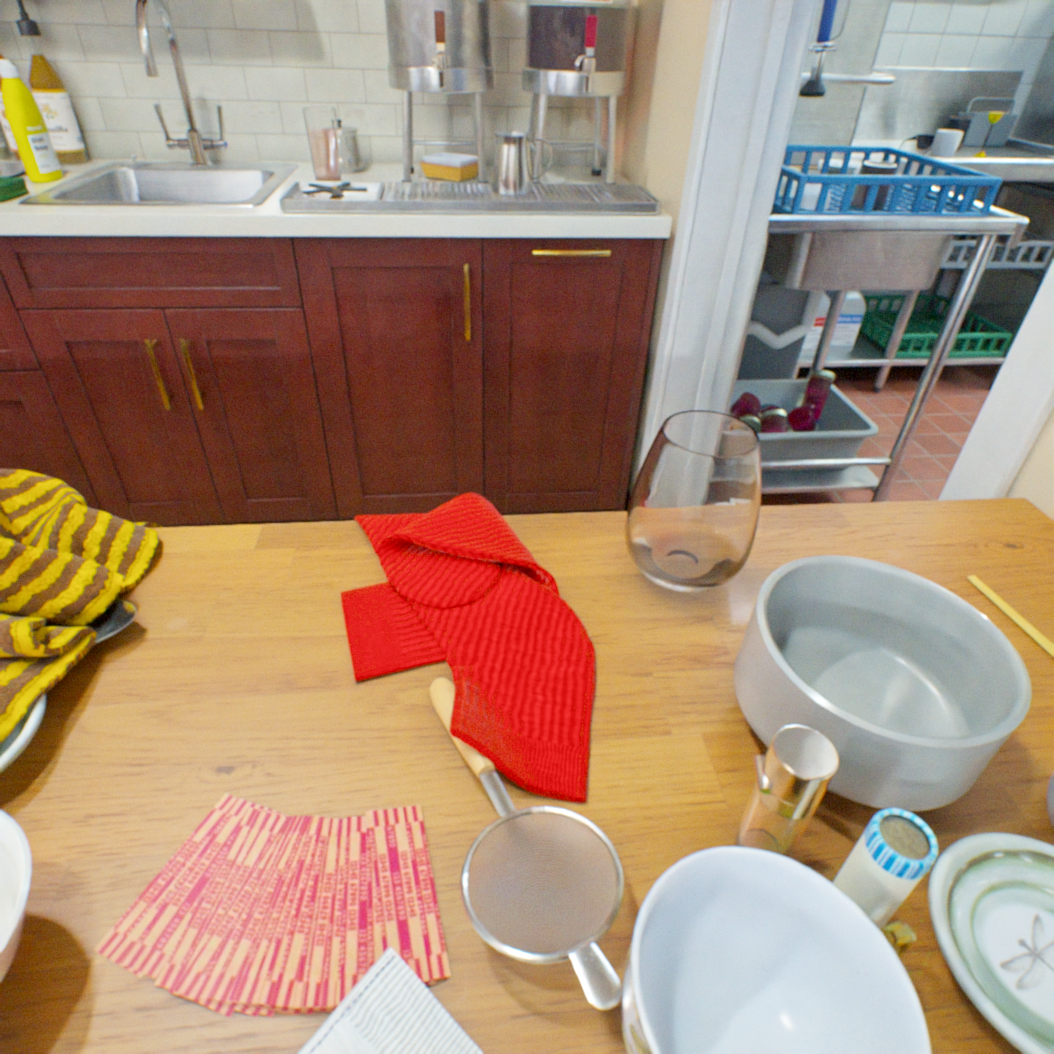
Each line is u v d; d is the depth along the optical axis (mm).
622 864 314
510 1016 265
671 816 334
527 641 419
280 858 308
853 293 2723
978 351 2842
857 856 255
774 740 279
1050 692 404
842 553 507
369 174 1726
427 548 482
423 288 1511
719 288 1462
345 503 1823
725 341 1545
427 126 1829
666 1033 244
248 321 1509
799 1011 249
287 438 1699
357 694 389
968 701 352
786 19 1181
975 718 343
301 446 1708
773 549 508
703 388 1598
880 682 383
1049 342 558
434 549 469
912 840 244
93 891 298
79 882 301
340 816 329
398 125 1821
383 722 374
